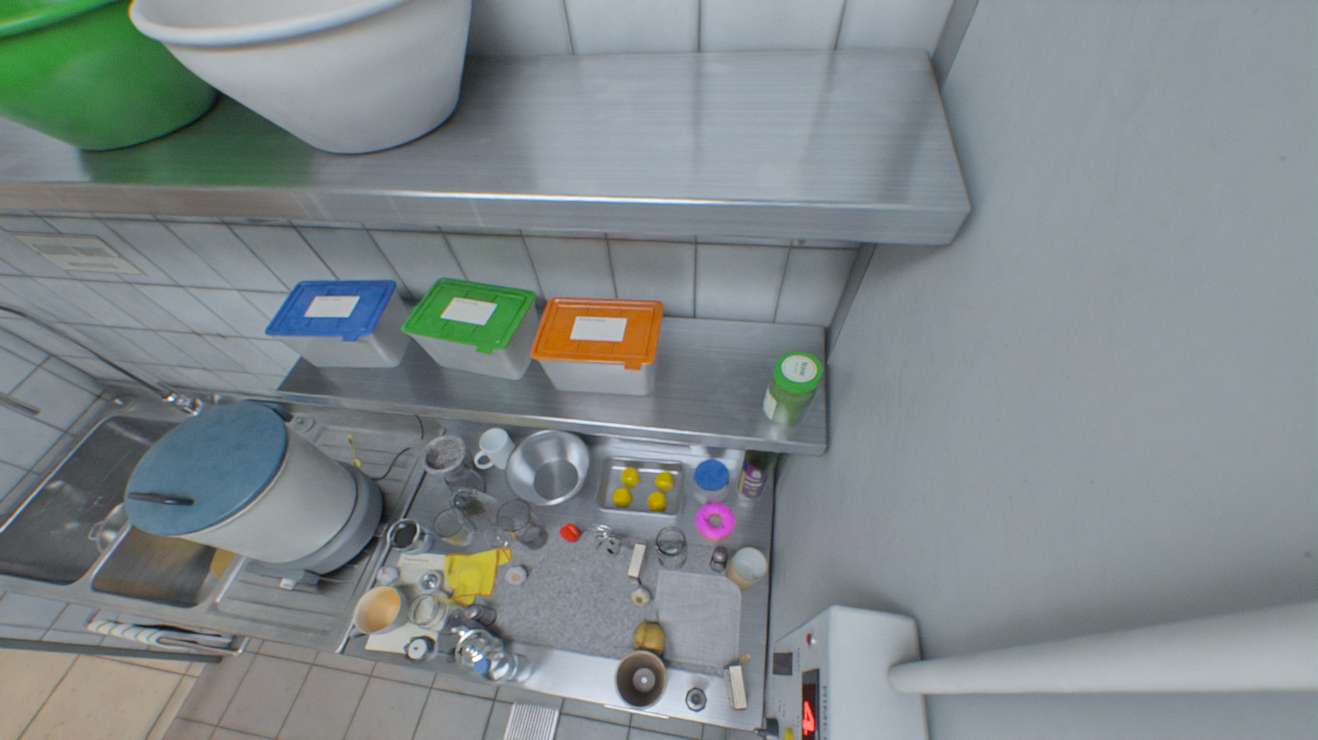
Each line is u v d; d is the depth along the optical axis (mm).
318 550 1057
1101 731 174
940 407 332
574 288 774
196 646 1074
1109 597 177
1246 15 152
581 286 768
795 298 718
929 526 328
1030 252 250
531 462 1200
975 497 275
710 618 995
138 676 1898
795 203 326
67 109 392
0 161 449
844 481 554
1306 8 135
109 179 415
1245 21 152
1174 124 173
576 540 1082
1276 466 129
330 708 1785
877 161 343
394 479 1238
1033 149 259
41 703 1872
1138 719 160
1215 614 140
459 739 1701
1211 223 155
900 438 399
